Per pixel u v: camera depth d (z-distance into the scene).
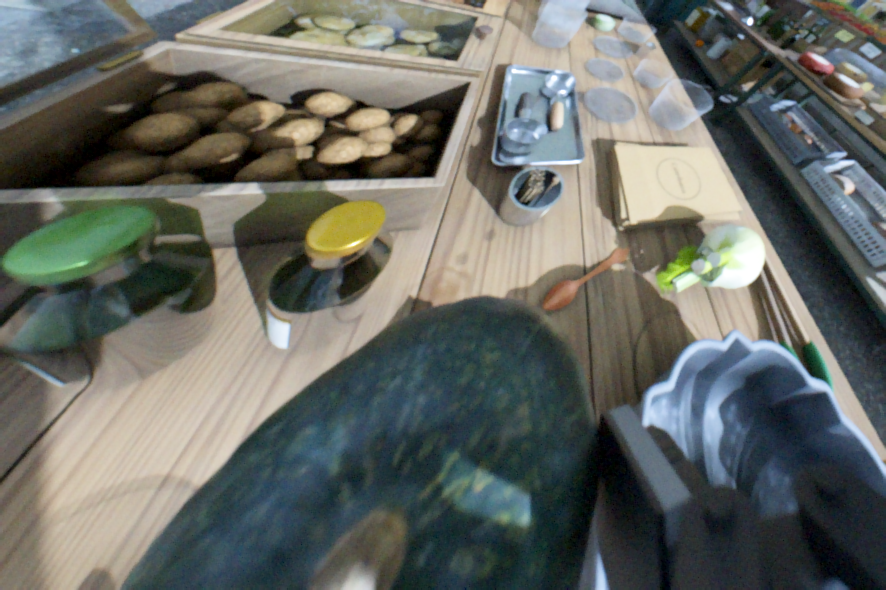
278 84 0.333
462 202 0.359
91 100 0.237
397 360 0.064
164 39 1.073
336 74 0.343
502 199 0.363
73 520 0.156
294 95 0.347
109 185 0.224
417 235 0.314
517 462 0.056
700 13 2.924
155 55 0.270
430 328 0.071
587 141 0.523
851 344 1.165
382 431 0.055
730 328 0.363
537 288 0.318
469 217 0.348
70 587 0.145
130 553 0.155
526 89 0.566
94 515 0.158
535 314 0.082
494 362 0.066
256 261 0.254
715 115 2.231
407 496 0.051
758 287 0.423
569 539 0.054
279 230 0.256
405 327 0.072
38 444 0.167
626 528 0.056
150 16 1.122
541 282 0.324
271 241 0.264
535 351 0.071
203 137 0.280
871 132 1.320
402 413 0.057
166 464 0.175
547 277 0.330
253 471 0.051
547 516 0.053
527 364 0.068
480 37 0.470
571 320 0.307
